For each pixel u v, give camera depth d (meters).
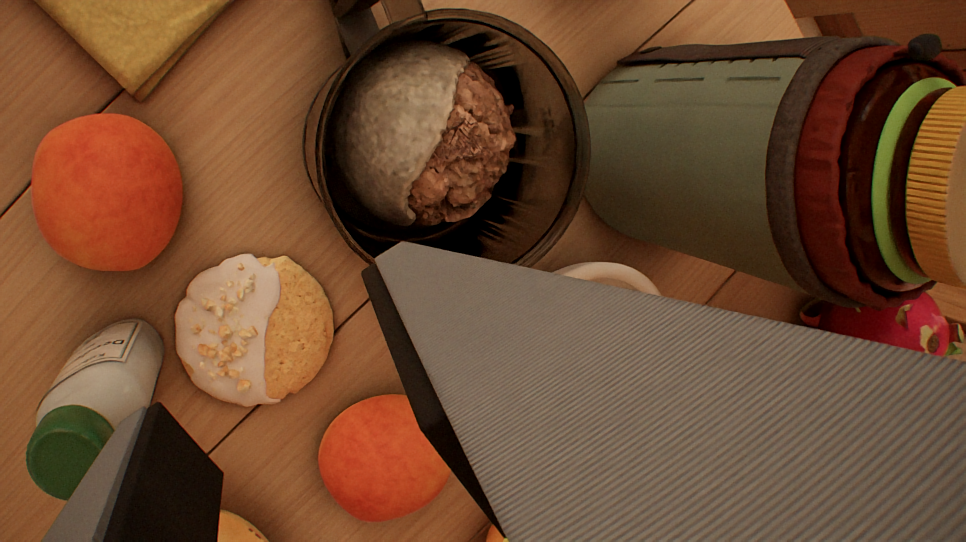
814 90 0.208
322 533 0.361
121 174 0.251
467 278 0.051
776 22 0.400
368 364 0.351
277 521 0.350
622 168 0.314
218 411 0.327
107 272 0.294
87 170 0.244
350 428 0.327
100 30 0.261
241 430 0.333
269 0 0.295
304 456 0.348
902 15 1.270
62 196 0.243
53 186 0.242
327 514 0.360
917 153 0.180
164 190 0.268
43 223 0.250
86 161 0.244
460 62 0.248
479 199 0.280
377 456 0.319
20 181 0.270
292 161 0.316
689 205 0.271
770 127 0.220
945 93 0.183
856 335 0.382
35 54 0.261
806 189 0.208
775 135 0.217
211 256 0.311
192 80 0.291
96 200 0.246
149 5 0.266
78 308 0.292
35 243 0.278
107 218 0.250
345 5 0.269
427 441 0.329
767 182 0.221
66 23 0.254
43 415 0.224
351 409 0.338
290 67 0.306
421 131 0.236
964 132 0.168
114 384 0.232
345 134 0.247
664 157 0.280
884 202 0.194
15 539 0.298
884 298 0.220
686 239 0.293
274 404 0.337
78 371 0.238
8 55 0.257
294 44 0.304
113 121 0.258
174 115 0.291
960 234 0.176
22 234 0.275
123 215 0.253
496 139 0.257
